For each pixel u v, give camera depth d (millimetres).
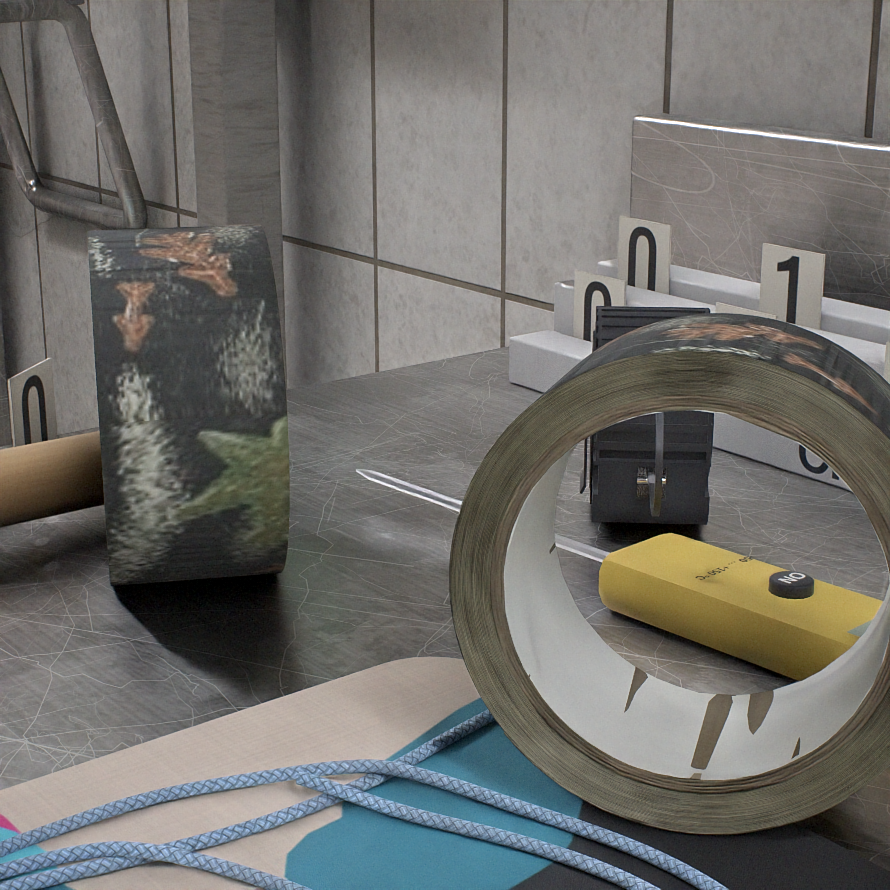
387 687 426
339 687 426
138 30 1194
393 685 427
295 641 459
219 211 1035
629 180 833
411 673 434
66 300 1372
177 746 396
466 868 345
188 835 357
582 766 359
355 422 659
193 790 372
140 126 1218
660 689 397
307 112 1045
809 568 510
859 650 377
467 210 938
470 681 429
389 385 711
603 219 853
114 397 442
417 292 990
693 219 771
